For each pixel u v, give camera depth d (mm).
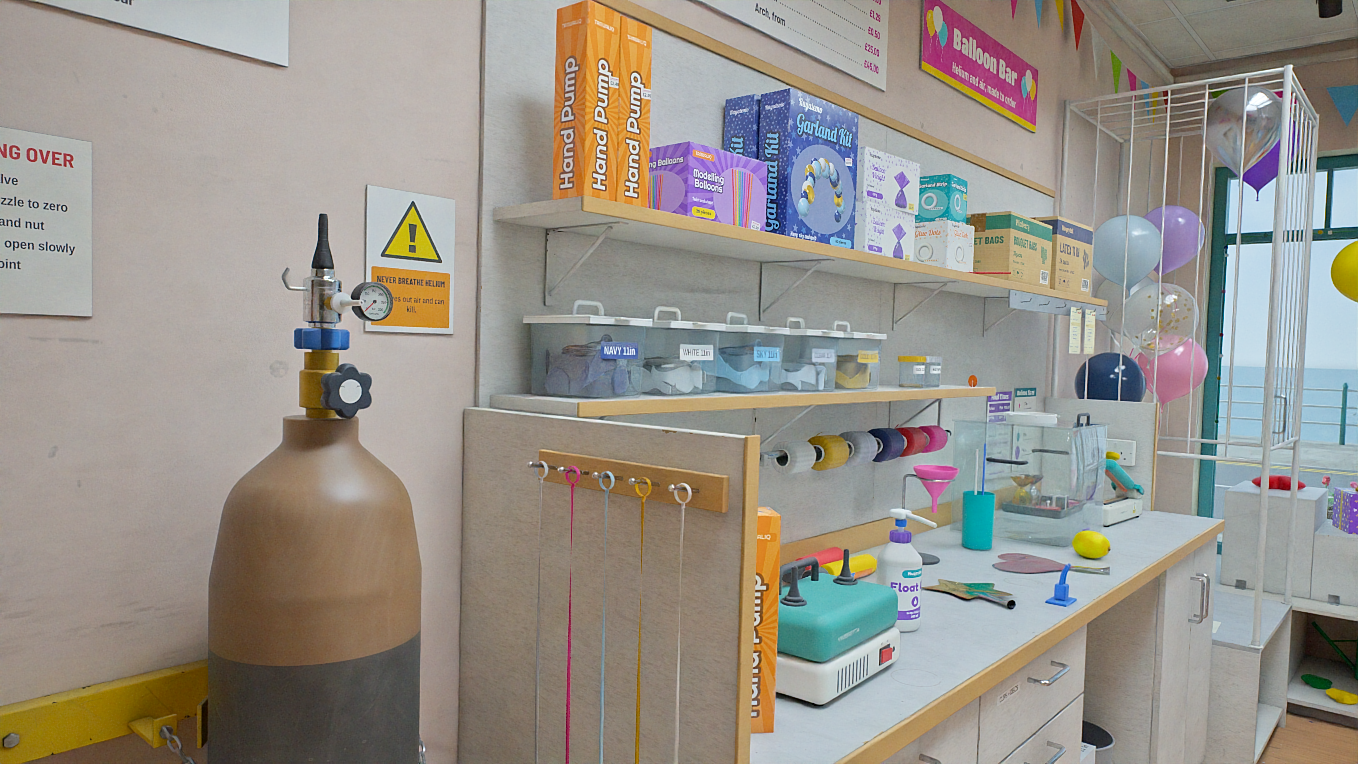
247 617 937
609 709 1216
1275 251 2940
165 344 1094
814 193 1830
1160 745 2532
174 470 1108
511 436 1346
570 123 1363
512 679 1353
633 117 1426
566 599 1270
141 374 1075
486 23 1409
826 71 2172
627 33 1409
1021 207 3129
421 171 1348
